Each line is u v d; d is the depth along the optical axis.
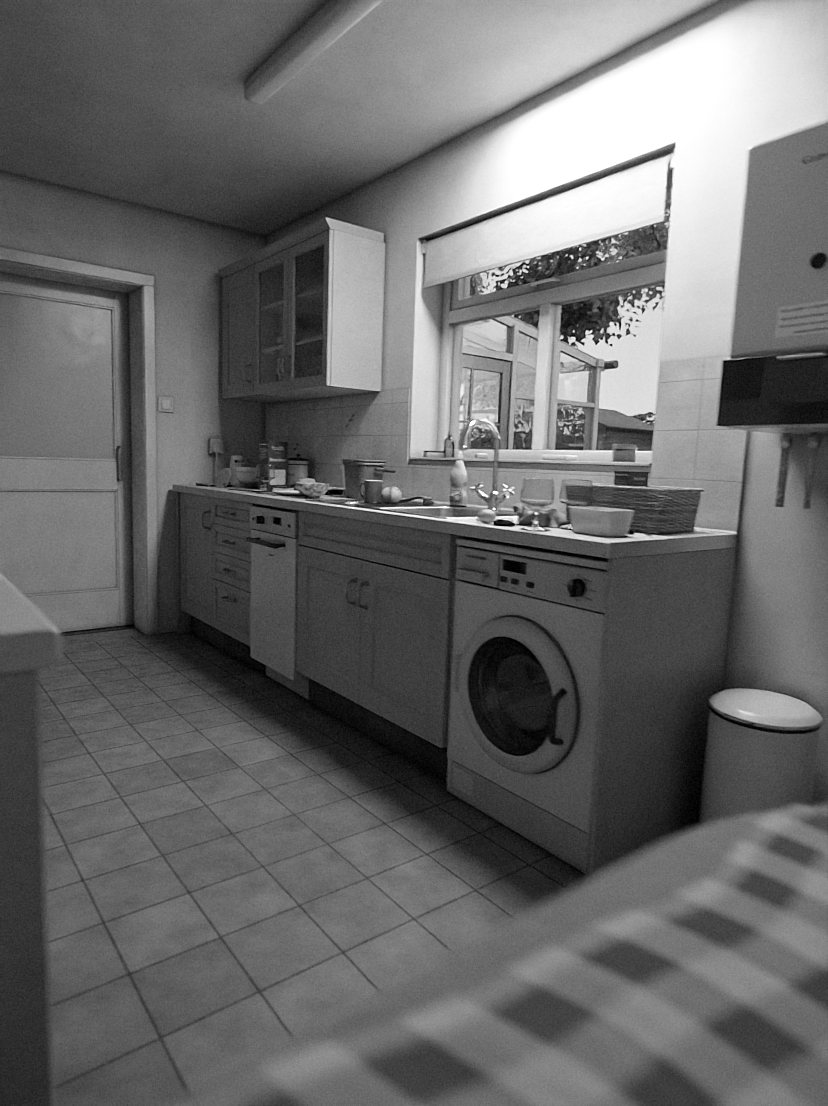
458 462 2.856
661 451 2.241
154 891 1.737
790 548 1.949
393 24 2.193
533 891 1.792
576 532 1.900
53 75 2.562
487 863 1.910
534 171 2.611
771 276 1.661
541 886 1.814
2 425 3.856
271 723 2.863
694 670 2.007
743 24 1.978
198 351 4.173
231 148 3.116
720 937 0.338
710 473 2.114
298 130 2.923
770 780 1.757
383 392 3.428
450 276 3.034
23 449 3.933
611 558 1.701
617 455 2.408
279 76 2.395
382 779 2.393
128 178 3.498
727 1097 0.252
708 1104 0.249
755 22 1.952
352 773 2.431
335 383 3.291
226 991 1.420
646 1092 0.253
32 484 3.968
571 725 1.849
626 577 1.749
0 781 0.675
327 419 3.857
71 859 1.860
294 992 1.424
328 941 1.578
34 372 3.919
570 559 1.853
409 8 2.113
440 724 2.295
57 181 3.570
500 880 1.834
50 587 4.102
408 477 3.303
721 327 2.073
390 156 3.140
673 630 1.912
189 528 4.034
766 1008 0.295
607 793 1.815
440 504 2.983
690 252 2.138
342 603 2.744
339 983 1.453
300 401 4.087
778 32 1.905
